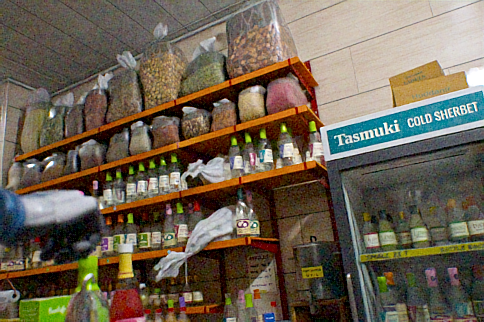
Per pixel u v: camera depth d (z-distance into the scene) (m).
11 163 3.100
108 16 2.619
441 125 1.373
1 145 3.090
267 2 2.133
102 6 2.521
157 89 2.398
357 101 2.174
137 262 2.611
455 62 1.972
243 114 2.057
